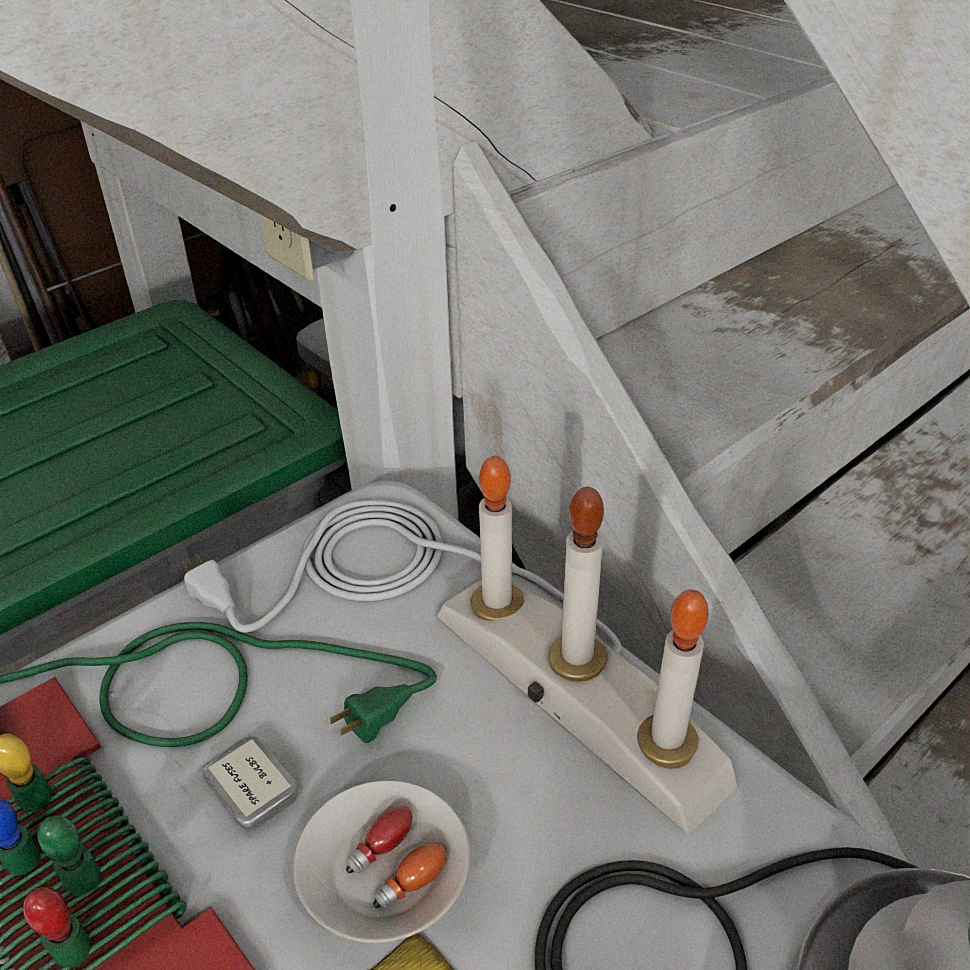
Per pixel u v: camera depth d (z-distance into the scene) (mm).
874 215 1267
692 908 582
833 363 992
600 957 560
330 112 707
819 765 791
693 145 981
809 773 802
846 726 876
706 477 866
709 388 961
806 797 638
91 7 561
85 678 729
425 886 589
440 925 577
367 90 719
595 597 632
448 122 785
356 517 857
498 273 826
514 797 644
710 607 807
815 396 955
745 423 915
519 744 677
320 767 665
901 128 443
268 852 616
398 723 693
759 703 813
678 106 1042
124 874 595
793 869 599
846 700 899
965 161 427
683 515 799
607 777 655
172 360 1171
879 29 429
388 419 910
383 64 717
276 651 747
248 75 650
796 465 1056
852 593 1004
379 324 841
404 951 563
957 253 449
